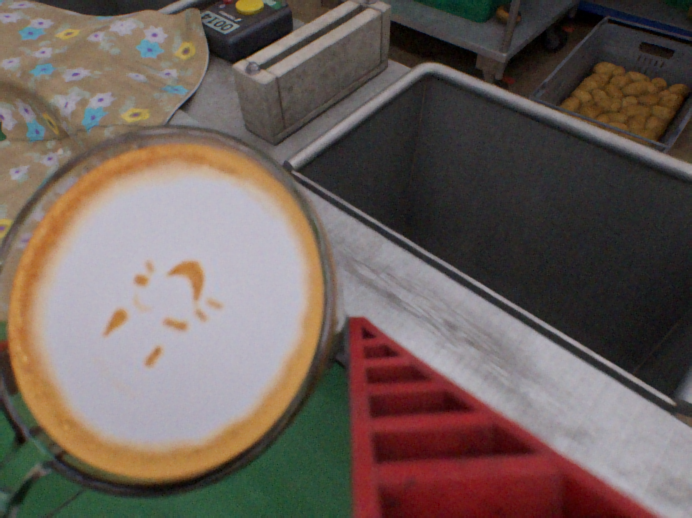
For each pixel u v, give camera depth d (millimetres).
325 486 266
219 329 114
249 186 119
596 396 240
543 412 236
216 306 115
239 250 116
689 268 362
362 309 274
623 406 237
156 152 124
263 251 115
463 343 259
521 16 1785
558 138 374
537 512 62
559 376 247
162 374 114
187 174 122
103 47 445
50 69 422
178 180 122
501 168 422
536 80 1922
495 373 249
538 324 266
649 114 1664
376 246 301
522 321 274
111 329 117
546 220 421
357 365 96
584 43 1708
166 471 109
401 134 439
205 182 121
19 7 496
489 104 397
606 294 421
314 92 382
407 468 62
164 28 470
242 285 115
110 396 114
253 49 456
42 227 125
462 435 72
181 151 123
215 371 112
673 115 1654
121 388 114
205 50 448
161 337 115
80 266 121
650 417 233
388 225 516
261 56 361
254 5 459
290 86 359
